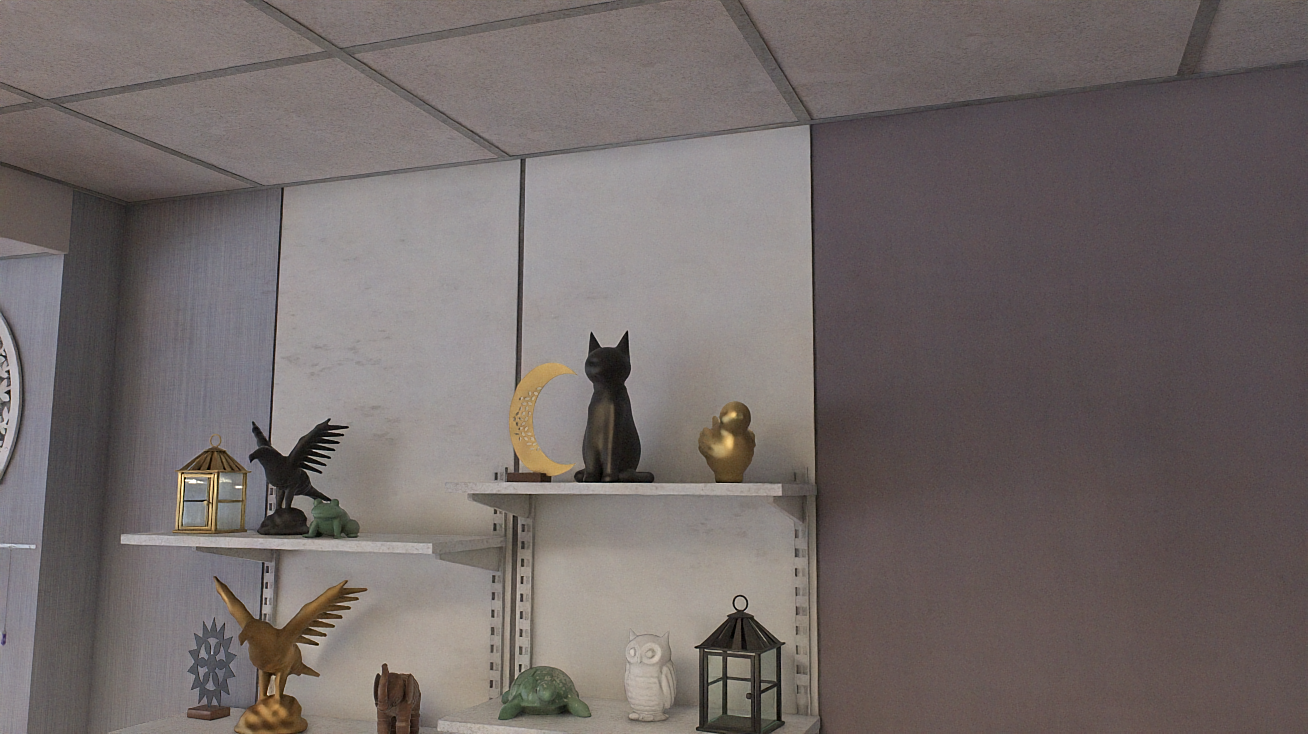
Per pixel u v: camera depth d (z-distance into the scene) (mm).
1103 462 1604
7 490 2222
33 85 1685
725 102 1743
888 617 1690
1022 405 1656
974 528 1660
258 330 2222
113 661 2255
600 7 1395
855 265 1779
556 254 1987
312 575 2098
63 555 2217
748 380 1822
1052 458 1631
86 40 1513
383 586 2036
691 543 1824
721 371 1842
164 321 2319
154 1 1390
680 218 1905
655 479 1862
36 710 2144
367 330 2122
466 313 2043
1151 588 1560
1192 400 1571
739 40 1501
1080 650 1584
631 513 1870
